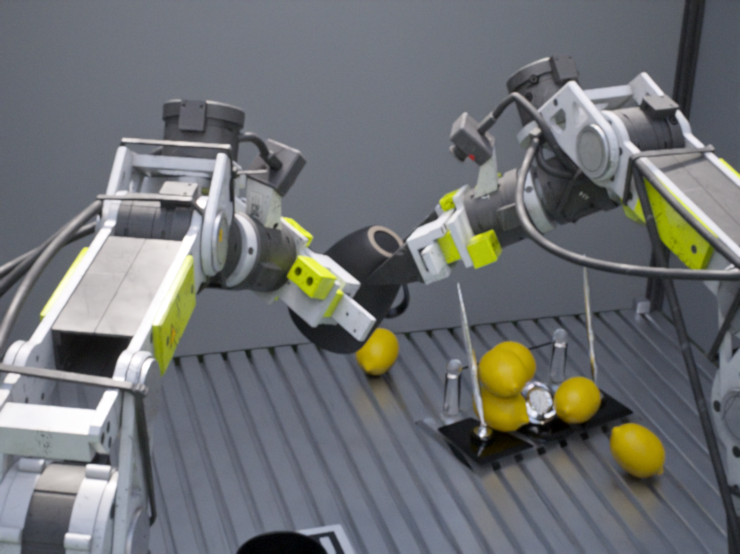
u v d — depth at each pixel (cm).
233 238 96.4
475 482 147.1
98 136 154.1
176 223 84.9
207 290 166.8
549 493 143.9
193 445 150.5
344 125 162.4
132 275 79.7
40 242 157.7
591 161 98.9
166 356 76.6
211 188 86.9
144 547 72.7
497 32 162.9
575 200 106.0
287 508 139.9
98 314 75.6
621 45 168.6
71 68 149.8
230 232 96.3
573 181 103.8
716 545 136.1
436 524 138.0
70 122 152.5
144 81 152.9
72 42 148.6
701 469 149.2
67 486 69.6
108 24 148.9
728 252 85.8
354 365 170.4
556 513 141.3
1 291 81.8
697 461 150.7
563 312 183.9
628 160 94.3
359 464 148.0
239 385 163.7
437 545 134.7
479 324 180.8
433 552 133.6
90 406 157.6
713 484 146.5
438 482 145.2
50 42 147.9
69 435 65.9
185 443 150.8
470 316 179.8
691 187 93.4
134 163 90.5
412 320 177.4
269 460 148.2
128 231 85.4
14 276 82.3
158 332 74.8
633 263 183.8
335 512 139.4
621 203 107.4
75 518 68.3
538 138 104.2
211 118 94.6
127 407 69.4
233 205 91.6
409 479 145.6
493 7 161.3
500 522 140.3
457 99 165.3
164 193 85.3
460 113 166.2
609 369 170.3
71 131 153.0
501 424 150.5
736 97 162.2
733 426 88.9
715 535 137.7
